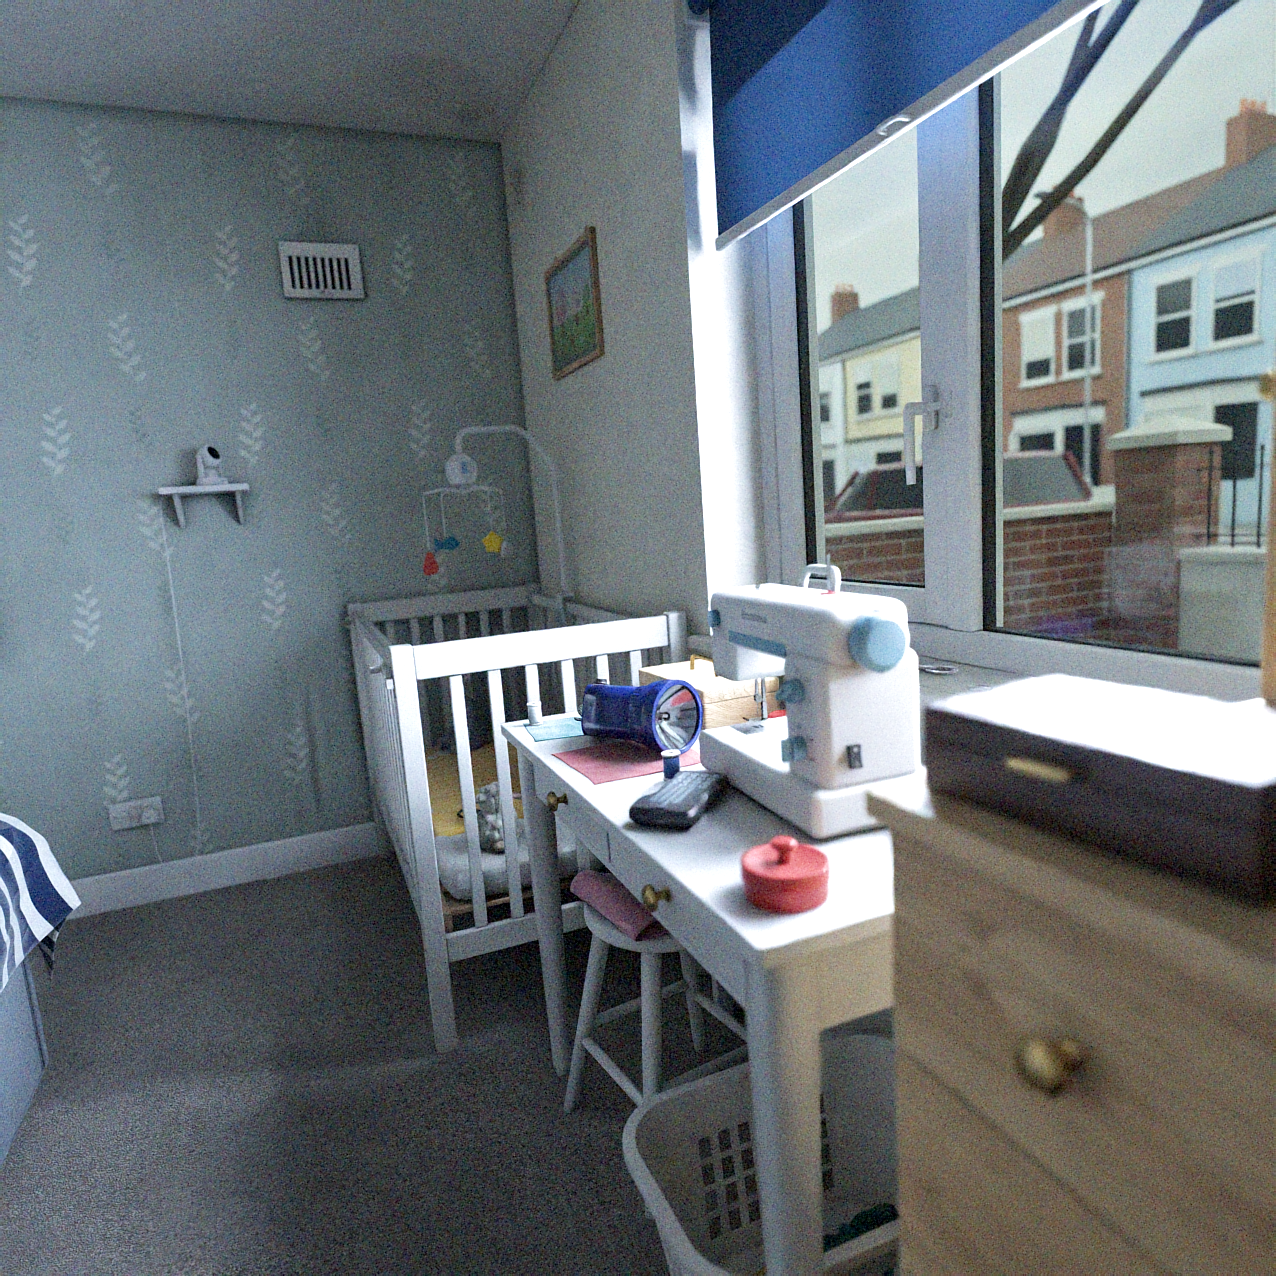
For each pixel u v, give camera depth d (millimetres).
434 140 2808
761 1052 841
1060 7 977
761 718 1277
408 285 2831
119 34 2127
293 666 2834
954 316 1316
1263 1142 400
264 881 2847
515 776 2520
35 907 1705
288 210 2670
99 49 2185
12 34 2095
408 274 2827
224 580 2725
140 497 2609
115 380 2548
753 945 776
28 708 2563
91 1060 1921
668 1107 1268
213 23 2110
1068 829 518
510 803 1854
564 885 1961
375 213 2766
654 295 1942
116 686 2644
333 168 2704
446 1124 1635
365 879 2804
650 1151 1234
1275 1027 389
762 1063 843
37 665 2558
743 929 805
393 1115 1670
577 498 2621
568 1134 1585
